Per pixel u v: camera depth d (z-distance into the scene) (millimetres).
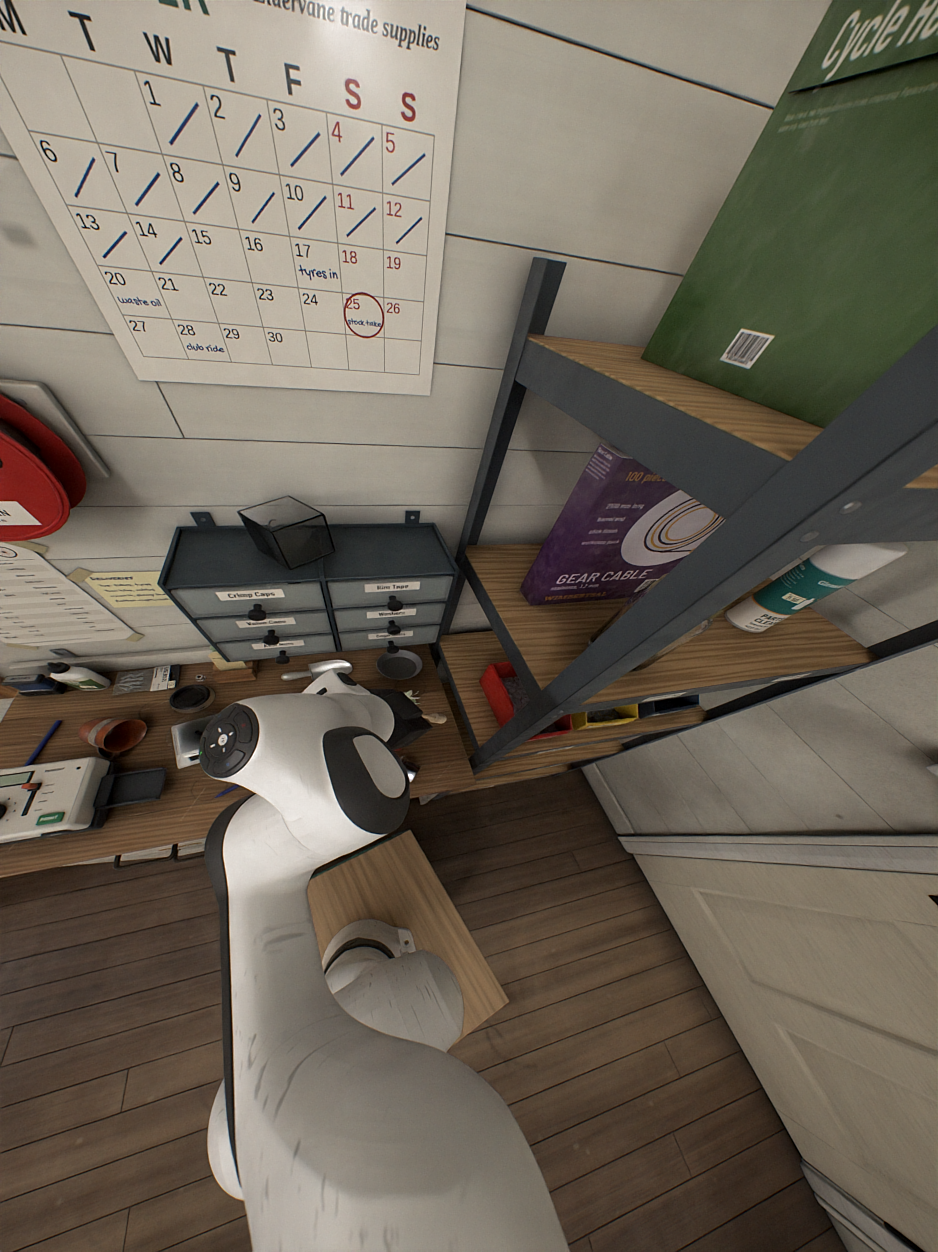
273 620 551
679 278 380
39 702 743
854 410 151
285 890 285
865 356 204
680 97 278
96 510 485
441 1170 139
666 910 1301
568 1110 980
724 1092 1034
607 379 274
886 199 189
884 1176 800
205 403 399
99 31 216
